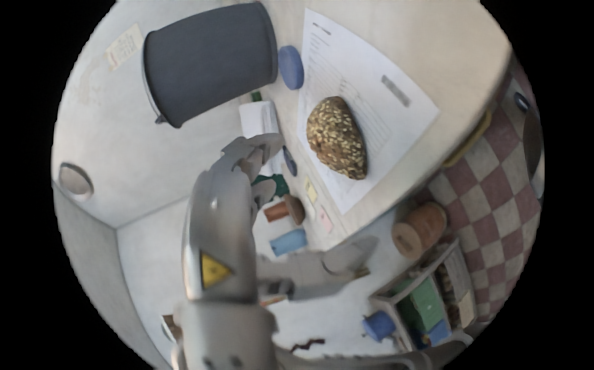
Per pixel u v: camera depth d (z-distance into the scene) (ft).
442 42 0.234
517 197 1.192
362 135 0.693
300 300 0.321
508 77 0.847
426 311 2.121
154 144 2.608
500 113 1.324
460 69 0.230
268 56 1.125
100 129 1.603
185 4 1.173
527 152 0.306
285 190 2.874
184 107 1.093
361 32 0.444
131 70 1.415
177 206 4.172
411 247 3.000
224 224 0.268
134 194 3.156
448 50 0.232
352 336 2.747
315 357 2.466
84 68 0.641
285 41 0.951
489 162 1.821
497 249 1.605
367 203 0.848
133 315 2.087
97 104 1.291
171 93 0.940
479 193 2.157
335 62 0.641
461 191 2.611
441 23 0.202
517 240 1.037
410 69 0.365
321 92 0.849
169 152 2.947
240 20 0.909
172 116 1.092
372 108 0.575
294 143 1.641
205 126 2.960
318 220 1.890
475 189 2.247
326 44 0.631
